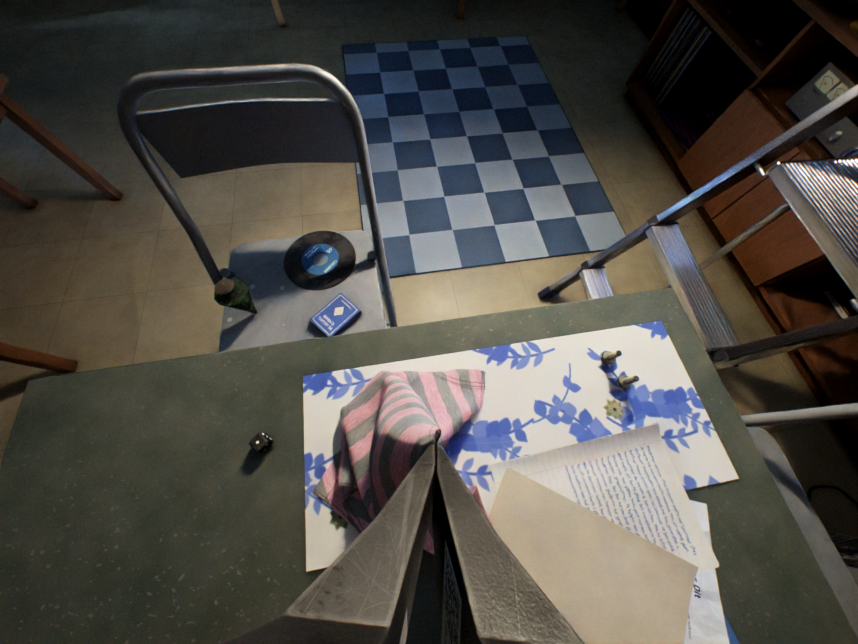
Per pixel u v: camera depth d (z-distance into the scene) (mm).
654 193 1470
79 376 358
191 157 564
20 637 271
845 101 558
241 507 314
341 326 645
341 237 752
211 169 595
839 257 565
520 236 1335
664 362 390
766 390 1118
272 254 728
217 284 559
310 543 303
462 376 363
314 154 606
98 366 1060
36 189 1340
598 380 377
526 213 1385
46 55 1692
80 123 1503
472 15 2016
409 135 1551
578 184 1466
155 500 314
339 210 1359
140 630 275
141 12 1885
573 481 332
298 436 342
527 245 1318
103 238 1258
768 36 1197
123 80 1637
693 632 287
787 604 301
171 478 322
